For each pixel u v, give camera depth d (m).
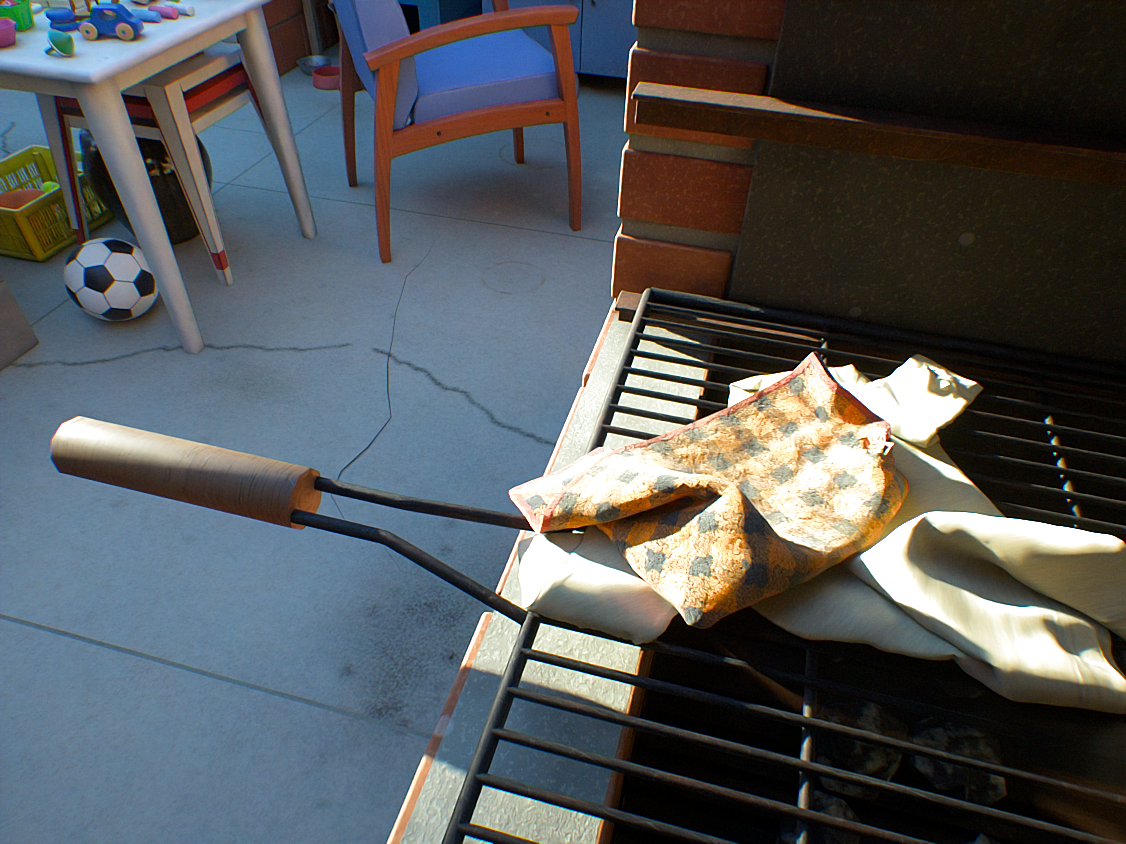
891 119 0.451
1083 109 0.435
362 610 1.433
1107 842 0.294
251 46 2.025
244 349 2.008
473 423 1.824
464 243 2.450
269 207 2.591
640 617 0.350
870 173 0.487
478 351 2.032
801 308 0.563
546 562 0.383
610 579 0.364
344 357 1.997
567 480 0.414
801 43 0.449
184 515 1.588
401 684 1.325
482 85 2.151
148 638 1.374
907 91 0.451
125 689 1.302
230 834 1.138
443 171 2.836
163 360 1.965
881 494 0.391
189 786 1.187
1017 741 0.579
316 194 2.673
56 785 1.182
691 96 0.468
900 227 0.505
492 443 1.776
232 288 2.219
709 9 0.469
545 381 1.947
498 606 0.365
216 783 1.192
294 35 3.564
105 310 1.978
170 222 2.300
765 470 0.417
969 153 0.461
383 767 1.219
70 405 1.828
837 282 0.542
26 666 1.328
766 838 0.523
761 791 0.547
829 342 0.541
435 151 2.965
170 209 2.261
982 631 0.339
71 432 0.407
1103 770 0.565
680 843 0.525
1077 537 0.355
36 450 1.714
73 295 1.960
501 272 2.325
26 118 3.088
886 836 0.294
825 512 0.392
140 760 1.214
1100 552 0.351
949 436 0.603
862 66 0.448
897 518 0.405
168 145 1.989
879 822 0.533
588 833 0.333
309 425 1.802
